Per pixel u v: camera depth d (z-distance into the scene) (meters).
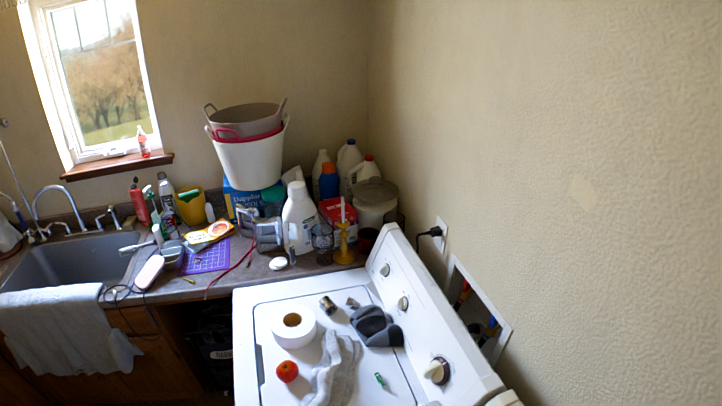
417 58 1.035
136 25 1.245
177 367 1.334
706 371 0.286
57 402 1.293
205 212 1.540
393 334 0.931
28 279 1.249
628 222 0.416
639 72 0.355
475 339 0.981
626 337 0.422
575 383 0.533
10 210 1.324
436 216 1.098
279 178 1.458
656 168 0.358
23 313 0.963
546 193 0.595
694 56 0.274
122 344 1.166
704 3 0.244
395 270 1.054
